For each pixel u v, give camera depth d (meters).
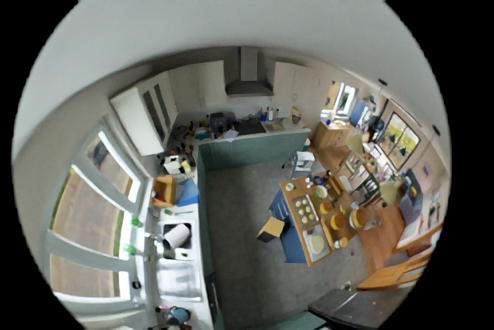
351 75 1.789
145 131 1.044
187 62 1.580
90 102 0.467
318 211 1.224
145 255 0.866
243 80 1.781
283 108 2.532
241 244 1.810
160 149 1.248
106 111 0.677
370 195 1.482
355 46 0.144
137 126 0.979
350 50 0.208
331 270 1.195
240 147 2.429
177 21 0.170
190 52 1.460
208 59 1.615
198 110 2.295
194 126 2.360
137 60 0.576
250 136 2.231
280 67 1.565
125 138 0.986
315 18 0.109
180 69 1.400
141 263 0.753
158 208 1.352
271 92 1.786
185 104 1.842
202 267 0.944
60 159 0.240
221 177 2.754
